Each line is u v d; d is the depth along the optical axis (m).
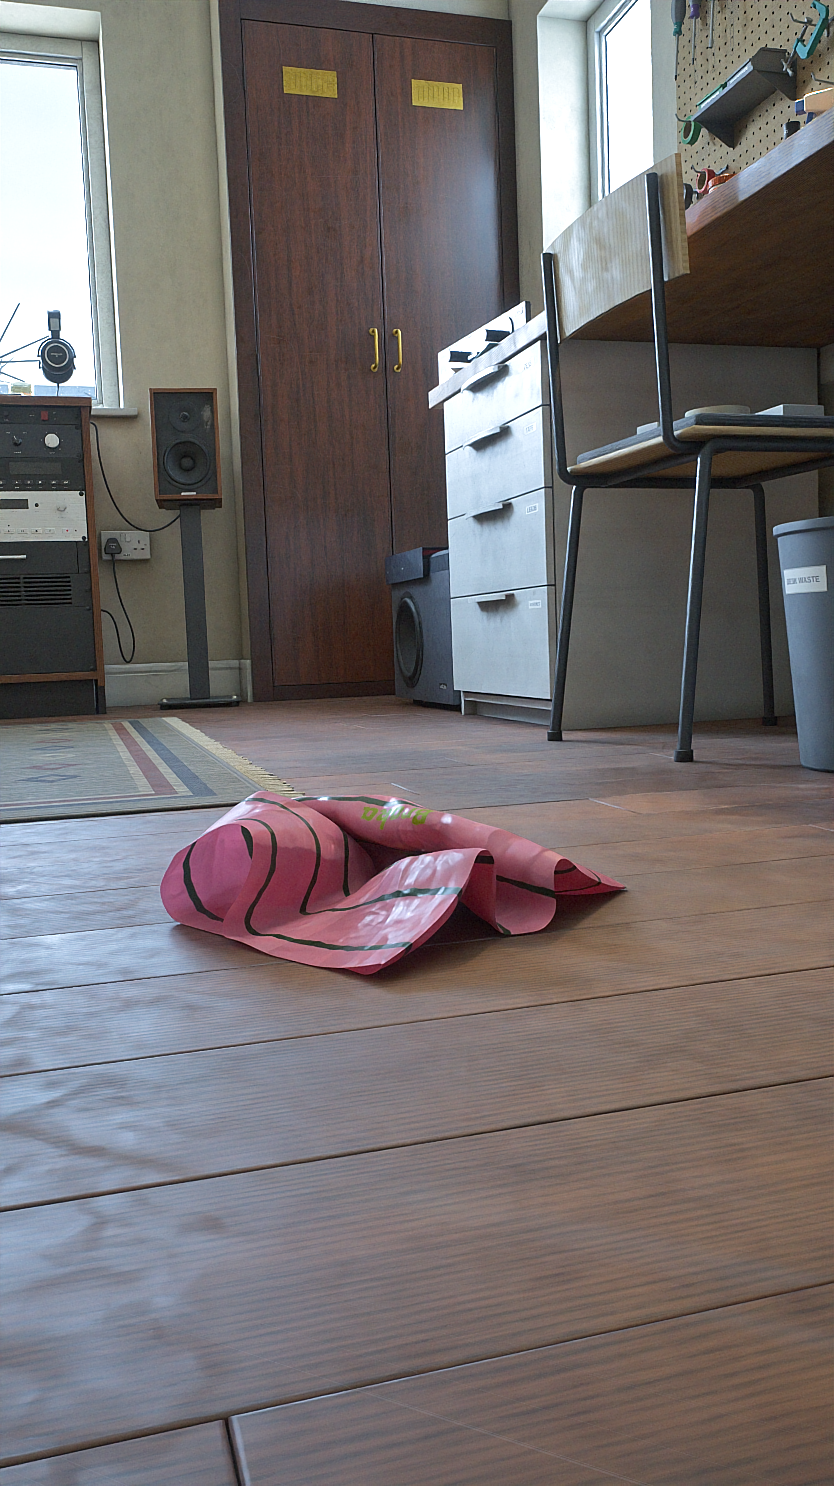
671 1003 0.568
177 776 1.596
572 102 3.587
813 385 2.261
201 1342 0.307
